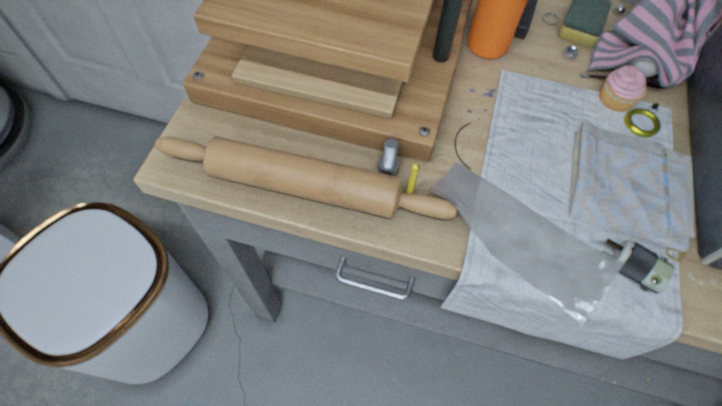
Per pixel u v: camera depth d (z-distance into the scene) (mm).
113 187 1610
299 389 1317
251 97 662
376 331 1403
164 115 1693
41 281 994
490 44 746
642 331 578
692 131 705
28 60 1602
